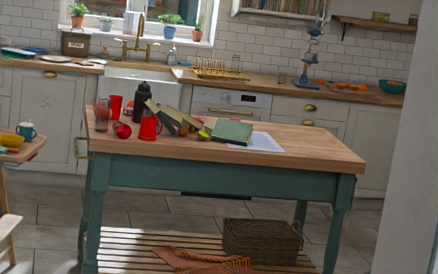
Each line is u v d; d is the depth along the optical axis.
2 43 6.222
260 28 6.765
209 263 4.617
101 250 4.597
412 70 1.766
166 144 4.165
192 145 4.217
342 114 6.436
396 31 6.981
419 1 6.951
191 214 6.045
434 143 1.638
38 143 4.381
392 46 6.998
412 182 1.717
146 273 4.377
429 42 1.699
